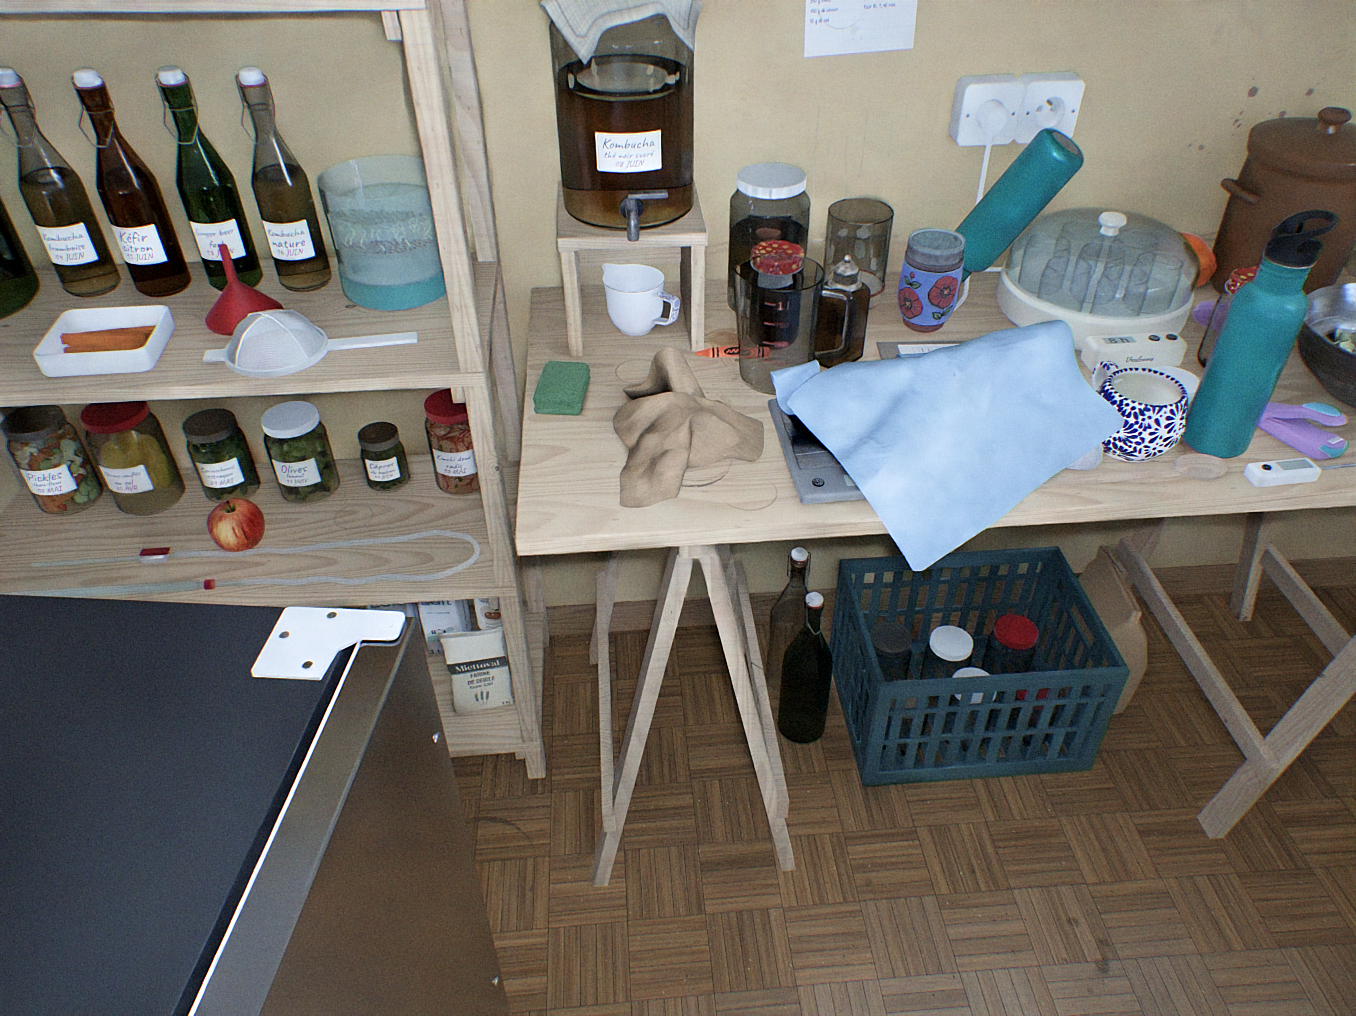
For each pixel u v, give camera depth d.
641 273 1.418
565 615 1.974
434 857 0.916
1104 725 1.673
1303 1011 1.446
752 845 1.643
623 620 1.998
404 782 0.823
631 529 1.089
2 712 0.758
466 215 1.463
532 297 1.503
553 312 1.467
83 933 0.625
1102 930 1.534
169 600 1.433
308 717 0.752
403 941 0.841
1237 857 1.630
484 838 1.655
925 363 1.113
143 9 0.951
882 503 1.091
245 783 0.707
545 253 1.510
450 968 0.988
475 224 1.426
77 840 0.674
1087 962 1.496
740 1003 1.449
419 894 0.877
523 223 1.478
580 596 1.962
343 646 0.804
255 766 0.718
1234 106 1.467
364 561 1.495
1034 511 1.115
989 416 1.101
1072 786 1.731
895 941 1.519
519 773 1.752
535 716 1.640
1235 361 1.106
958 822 1.676
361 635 0.812
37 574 1.476
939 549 1.111
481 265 1.451
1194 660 1.706
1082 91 1.396
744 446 1.156
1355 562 2.078
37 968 0.609
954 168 1.485
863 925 1.538
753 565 1.951
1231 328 1.098
